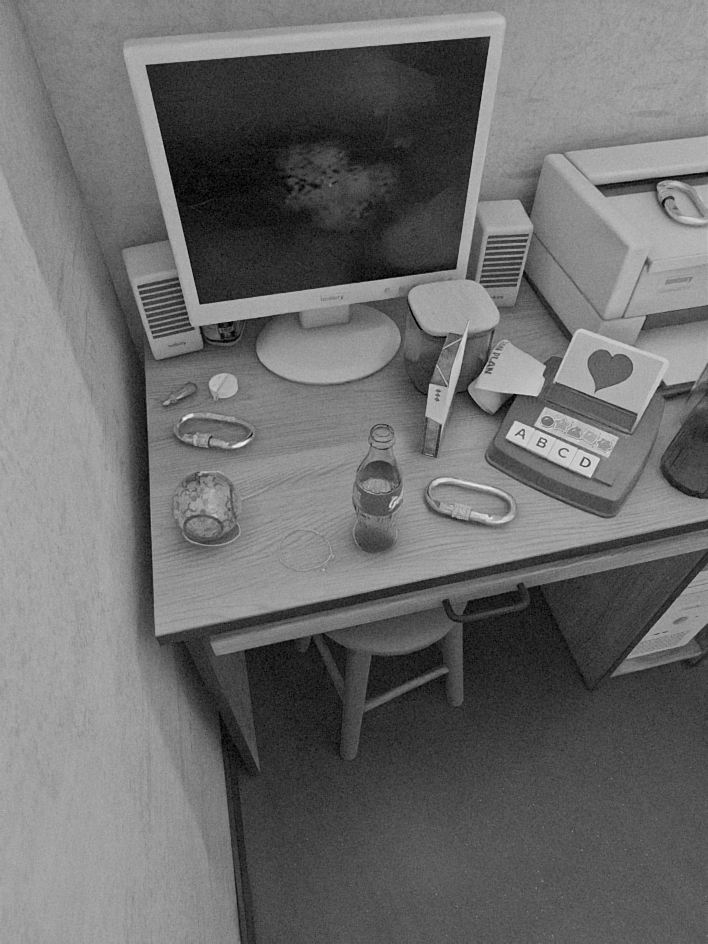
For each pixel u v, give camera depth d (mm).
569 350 786
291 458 769
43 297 558
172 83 585
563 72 839
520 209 886
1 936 299
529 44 802
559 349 899
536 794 1200
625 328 831
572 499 719
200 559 677
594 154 878
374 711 1301
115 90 736
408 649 918
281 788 1208
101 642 542
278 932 1065
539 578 789
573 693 1323
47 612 431
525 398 769
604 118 901
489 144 891
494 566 674
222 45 572
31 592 410
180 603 644
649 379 750
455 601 784
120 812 509
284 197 693
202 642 745
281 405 828
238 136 633
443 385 677
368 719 1290
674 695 1320
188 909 678
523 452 739
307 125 641
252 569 669
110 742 517
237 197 681
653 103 901
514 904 1089
